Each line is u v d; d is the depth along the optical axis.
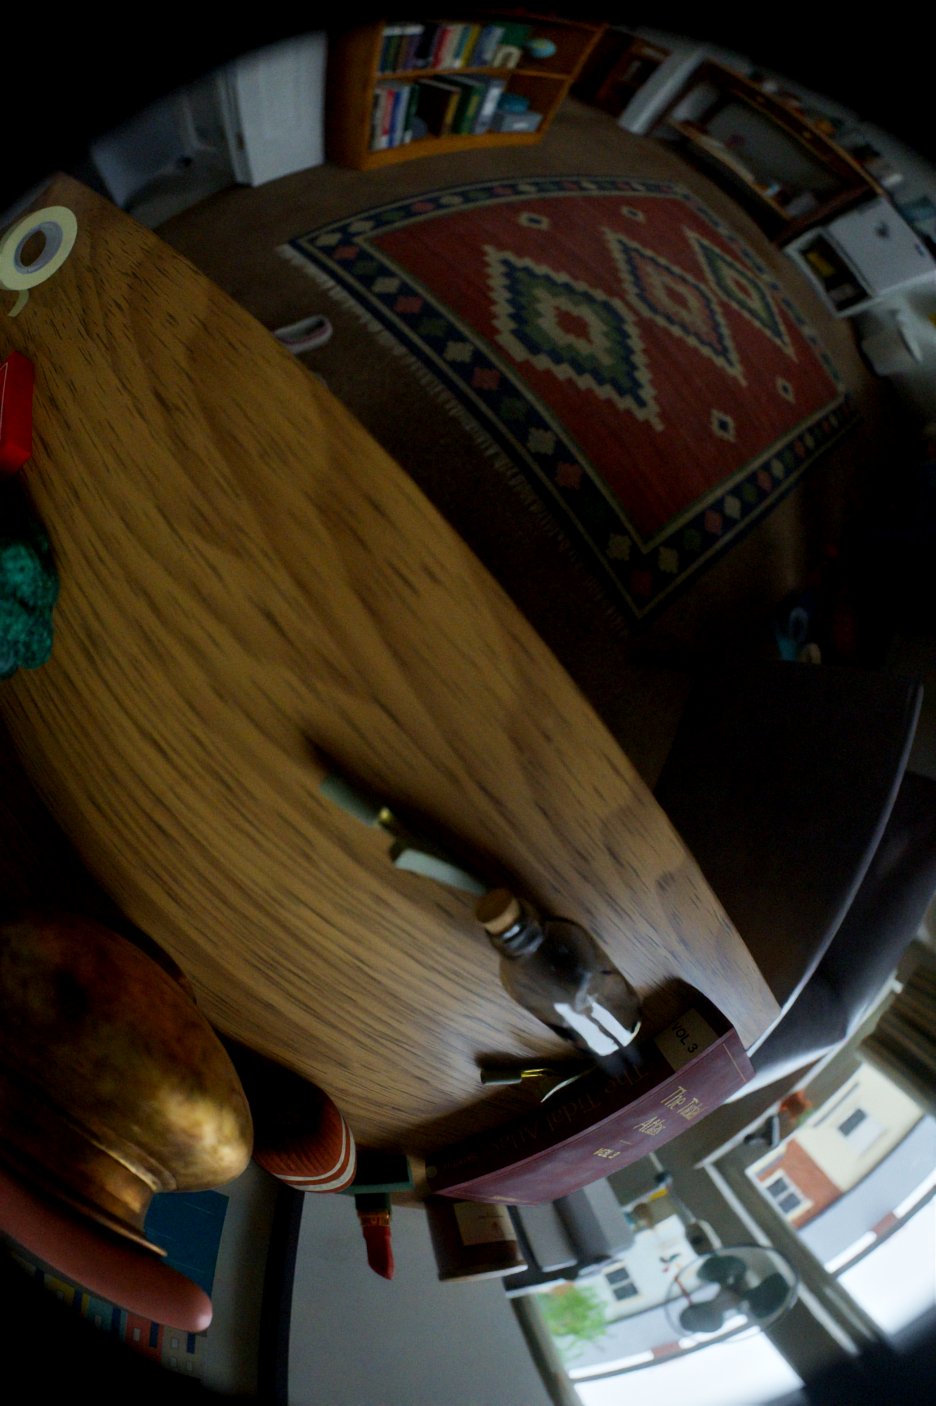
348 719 0.128
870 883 0.640
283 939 0.137
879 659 1.110
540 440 0.839
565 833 0.156
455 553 0.126
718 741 0.632
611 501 0.911
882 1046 0.682
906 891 0.569
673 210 0.682
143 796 0.114
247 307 0.565
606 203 0.645
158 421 0.087
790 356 0.944
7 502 0.069
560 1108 0.191
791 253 0.774
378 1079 0.164
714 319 0.849
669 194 0.647
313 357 0.665
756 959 0.422
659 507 0.944
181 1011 0.088
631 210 0.667
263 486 0.106
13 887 0.097
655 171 0.589
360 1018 0.153
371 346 0.692
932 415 1.036
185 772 0.117
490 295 0.709
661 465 0.921
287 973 0.140
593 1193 0.545
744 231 0.753
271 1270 0.069
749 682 0.602
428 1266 0.165
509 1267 0.136
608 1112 0.175
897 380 1.078
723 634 1.072
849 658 1.108
